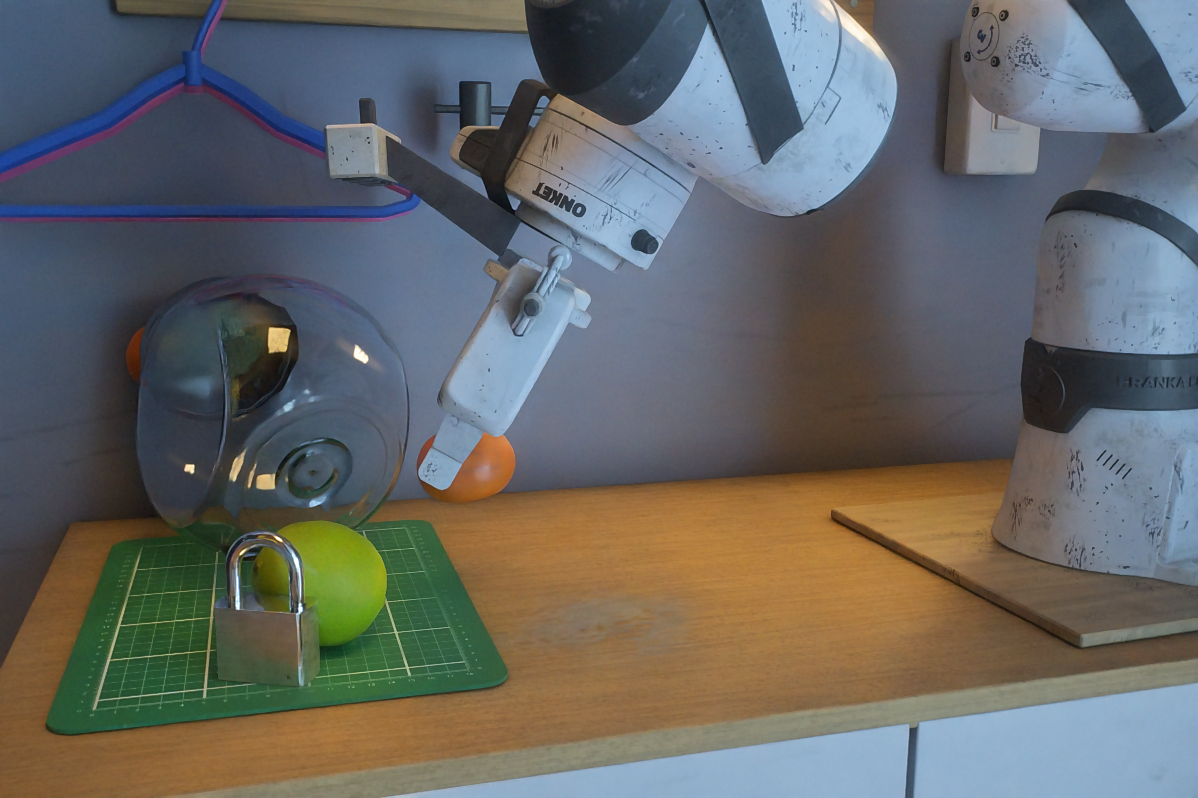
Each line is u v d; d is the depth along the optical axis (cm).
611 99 46.6
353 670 60.3
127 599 70.1
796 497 95.4
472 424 53.2
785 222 99.6
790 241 100.1
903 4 99.2
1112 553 74.6
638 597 72.1
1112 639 65.2
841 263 101.9
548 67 47.4
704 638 65.7
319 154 83.8
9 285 83.1
